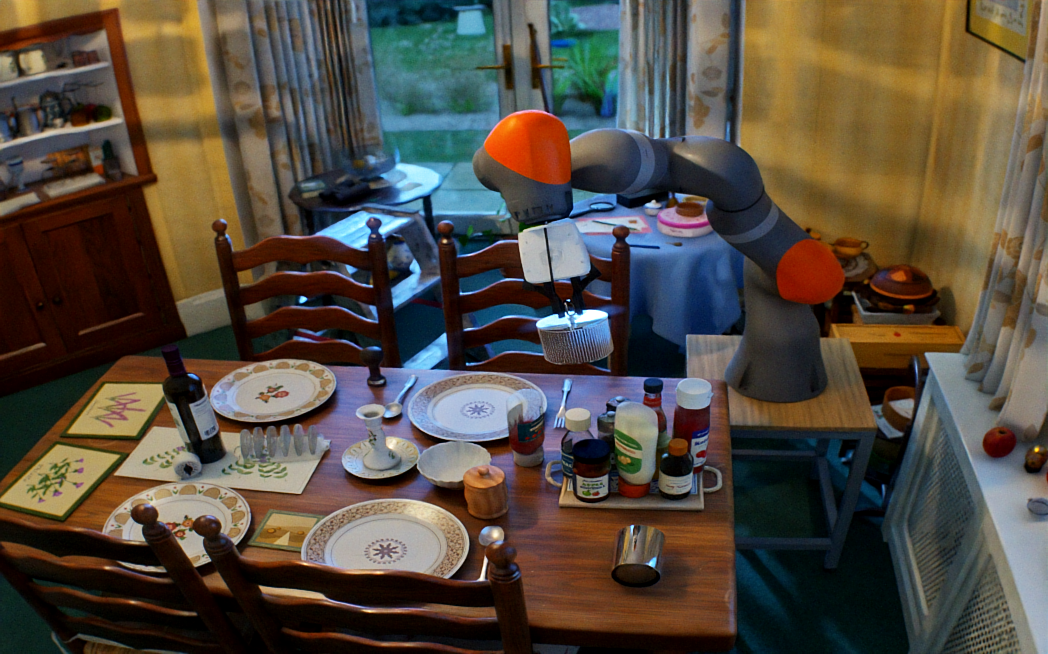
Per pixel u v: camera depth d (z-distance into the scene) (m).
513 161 1.396
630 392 1.868
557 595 1.340
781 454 2.560
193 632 1.507
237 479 1.620
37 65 2.855
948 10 2.608
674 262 2.736
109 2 2.795
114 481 1.616
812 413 2.017
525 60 3.881
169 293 3.456
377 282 2.197
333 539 1.454
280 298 2.741
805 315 2.032
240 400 1.865
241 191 3.464
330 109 3.879
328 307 2.286
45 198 3.012
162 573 1.384
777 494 2.577
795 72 2.863
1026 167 1.619
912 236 3.160
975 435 1.745
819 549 2.208
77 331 3.281
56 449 1.705
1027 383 1.625
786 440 2.823
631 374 3.230
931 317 2.599
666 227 2.853
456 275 2.138
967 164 2.528
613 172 1.516
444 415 1.798
